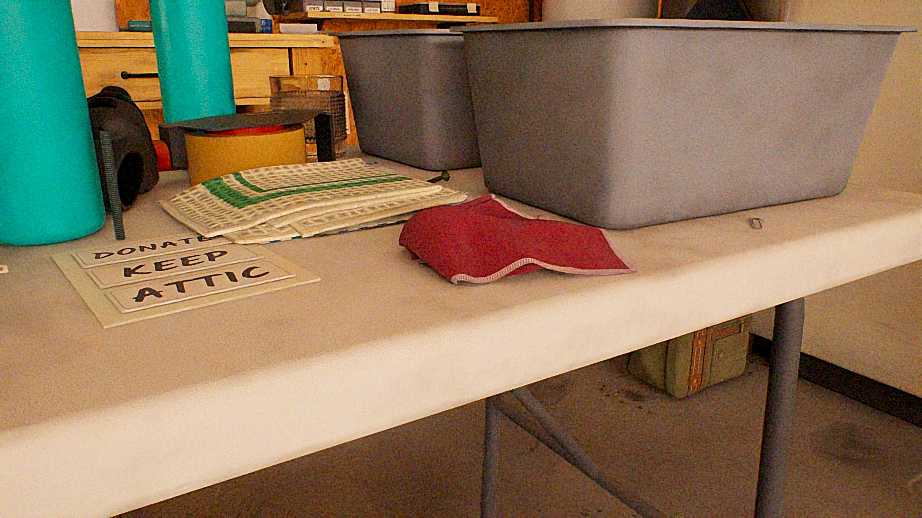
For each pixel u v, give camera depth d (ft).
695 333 5.497
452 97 2.228
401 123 2.372
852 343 5.529
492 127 1.863
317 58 6.681
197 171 2.007
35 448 0.752
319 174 1.945
